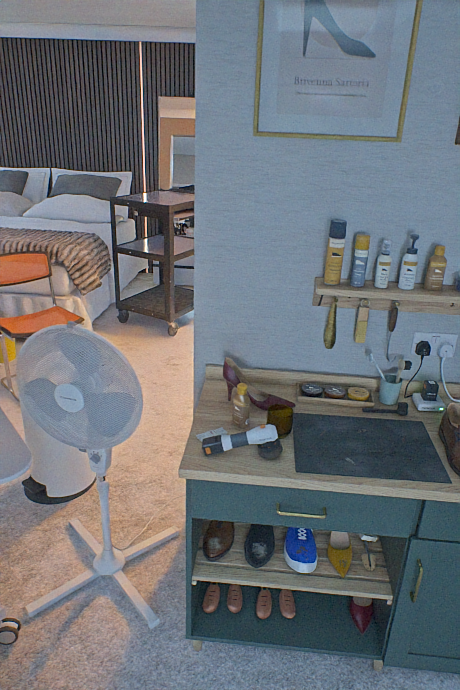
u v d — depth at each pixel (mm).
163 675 1721
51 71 5198
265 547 1704
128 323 4528
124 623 1889
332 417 1701
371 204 1658
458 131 1538
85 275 3966
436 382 1768
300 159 1624
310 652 1714
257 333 1867
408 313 1788
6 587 2012
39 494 2479
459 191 1619
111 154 5465
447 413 1590
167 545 2235
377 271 1660
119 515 2390
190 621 1706
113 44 5047
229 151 1633
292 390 1864
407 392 1867
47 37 5086
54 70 5185
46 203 4967
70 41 5070
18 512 2383
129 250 4152
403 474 1440
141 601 1938
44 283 3921
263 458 1490
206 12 1490
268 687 1698
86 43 5070
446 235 1675
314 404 1779
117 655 1778
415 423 1686
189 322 4602
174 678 1713
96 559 2074
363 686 1712
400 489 1392
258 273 1780
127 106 5266
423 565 1500
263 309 1829
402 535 1467
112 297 4820
